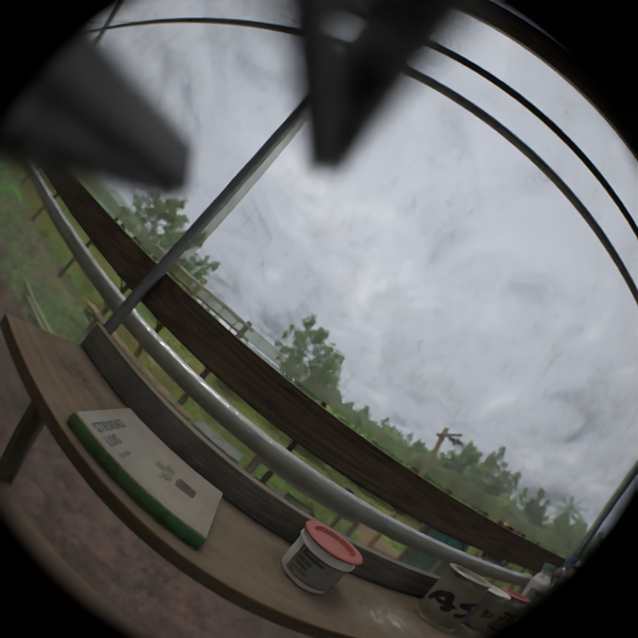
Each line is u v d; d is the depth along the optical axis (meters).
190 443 0.306
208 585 0.129
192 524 0.167
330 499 0.420
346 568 0.190
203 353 0.437
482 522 0.389
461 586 0.193
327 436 0.423
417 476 0.416
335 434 0.426
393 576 0.268
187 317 0.453
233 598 0.127
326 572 0.186
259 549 0.217
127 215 17.122
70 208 0.489
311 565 0.191
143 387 0.318
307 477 0.429
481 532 0.380
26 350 0.170
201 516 0.189
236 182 0.460
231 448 2.890
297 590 0.171
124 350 2.918
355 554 0.216
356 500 0.431
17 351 0.158
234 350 0.448
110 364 0.318
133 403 0.308
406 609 0.201
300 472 0.431
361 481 0.402
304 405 0.435
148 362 5.080
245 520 0.267
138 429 0.250
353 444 0.424
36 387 0.154
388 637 0.127
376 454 0.422
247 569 0.168
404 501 0.396
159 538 0.138
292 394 0.438
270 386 0.437
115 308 0.474
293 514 0.293
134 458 0.192
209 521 0.190
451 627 0.151
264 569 0.183
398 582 0.264
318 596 0.175
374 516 0.416
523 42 0.163
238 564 0.168
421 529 3.061
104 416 0.207
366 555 0.280
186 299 0.464
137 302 0.428
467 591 0.183
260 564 0.188
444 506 0.398
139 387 0.317
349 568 0.192
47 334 0.236
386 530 0.407
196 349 0.437
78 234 11.521
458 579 0.205
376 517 0.416
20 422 0.218
